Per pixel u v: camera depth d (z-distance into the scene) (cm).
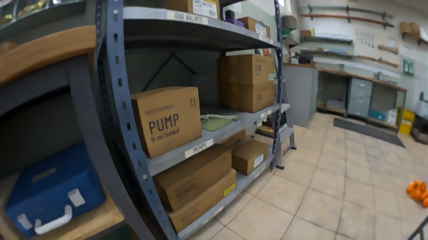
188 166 60.6
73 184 23.7
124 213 28.2
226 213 81.5
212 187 66.1
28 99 10.7
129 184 85.8
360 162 101.6
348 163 105.1
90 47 15.1
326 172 101.6
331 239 50.3
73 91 16.9
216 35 62.9
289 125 136.3
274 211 78.4
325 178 95.5
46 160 29.1
